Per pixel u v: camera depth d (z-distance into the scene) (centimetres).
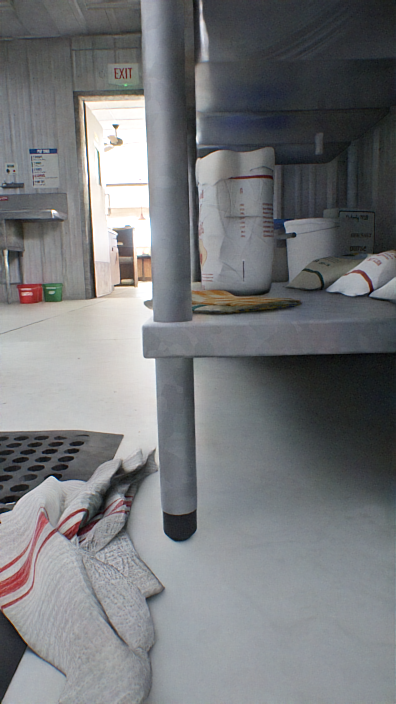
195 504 55.0
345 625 41.7
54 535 45.6
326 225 148.3
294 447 83.3
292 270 157.2
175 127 48.0
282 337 49.9
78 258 557.7
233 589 46.8
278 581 47.8
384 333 49.8
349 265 109.1
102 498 57.3
